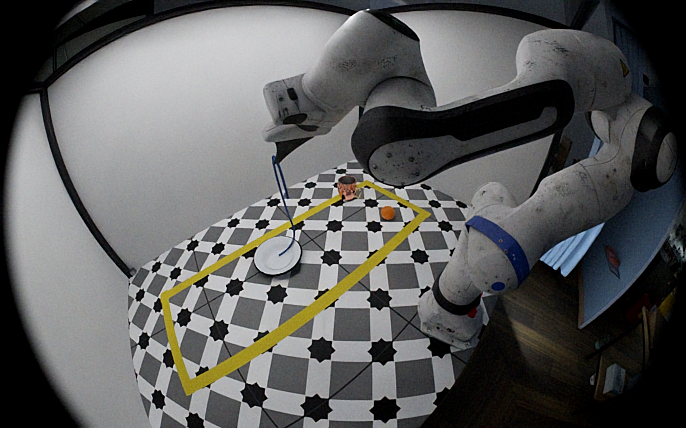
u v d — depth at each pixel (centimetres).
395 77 19.7
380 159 17.8
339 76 18.7
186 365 32.1
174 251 66.3
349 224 80.5
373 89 21.6
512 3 102.4
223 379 32.2
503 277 19.5
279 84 21.7
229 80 57.1
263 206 91.3
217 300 51.5
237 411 26.0
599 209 11.2
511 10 26.7
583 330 62.4
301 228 79.0
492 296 49.9
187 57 40.2
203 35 39.2
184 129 54.0
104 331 19.6
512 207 25.4
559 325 80.3
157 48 29.5
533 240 18.6
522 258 18.3
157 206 56.7
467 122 13.2
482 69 53.4
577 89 7.0
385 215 79.4
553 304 97.8
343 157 122.8
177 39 33.1
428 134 15.0
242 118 69.5
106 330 20.7
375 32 13.7
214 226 79.9
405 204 90.4
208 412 23.2
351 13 68.4
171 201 61.1
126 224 46.8
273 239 70.0
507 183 68.0
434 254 66.5
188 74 44.3
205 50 43.5
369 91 21.7
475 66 54.8
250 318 48.3
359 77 18.5
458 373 33.6
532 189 58.9
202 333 41.6
